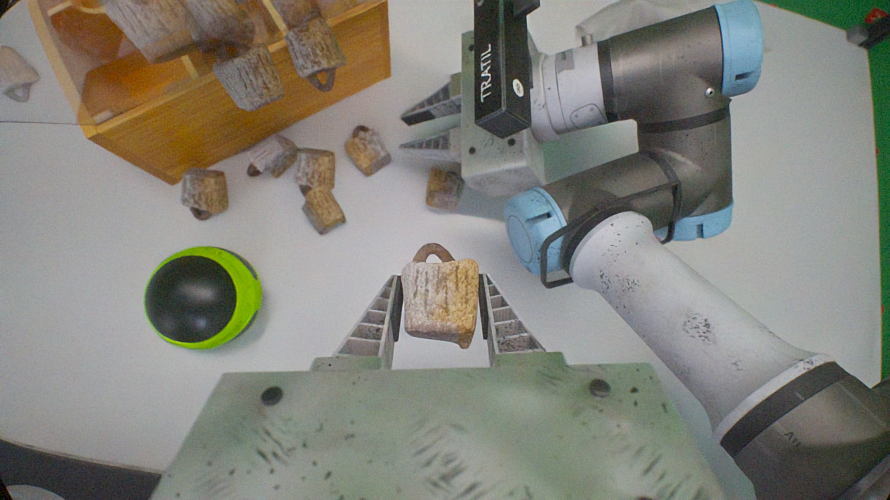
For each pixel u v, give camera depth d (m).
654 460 0.099
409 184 0.427
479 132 0.321
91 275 0.375
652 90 0.274
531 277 0.426
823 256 0.473
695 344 0.190
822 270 0.470
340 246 0.407
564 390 0.117
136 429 0.358
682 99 0.268
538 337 0.416
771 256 0.465
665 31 0.264
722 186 0.289
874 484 0.122
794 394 0.155
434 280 0.190
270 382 0.122
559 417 0.110
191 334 0.308
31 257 0.371
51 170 0.386
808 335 0.454
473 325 0.183
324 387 0.120
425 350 0.400
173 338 0.310
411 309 0.184
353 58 0.379
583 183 0.276
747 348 0.177
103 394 0.359
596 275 0.247
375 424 0.109
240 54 0.274
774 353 0.171
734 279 0.454
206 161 0.393
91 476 0.308
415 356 0.398
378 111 0.436
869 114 0.519
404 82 0.446
